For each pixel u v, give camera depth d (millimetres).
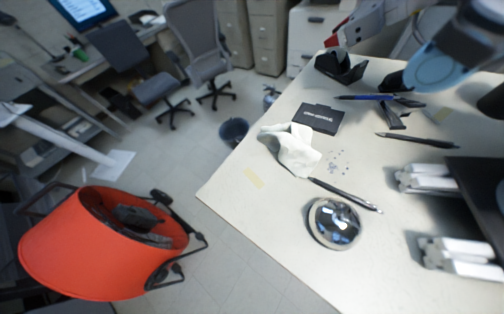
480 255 167
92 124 1753
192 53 1378
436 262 184
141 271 626
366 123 334
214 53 1464
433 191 227
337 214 202
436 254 184
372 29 235
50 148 1558
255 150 340
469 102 323
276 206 269
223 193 297
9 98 1151
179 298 984
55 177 1729
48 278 488
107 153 1812
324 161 301
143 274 636
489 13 133
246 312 902
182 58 2055
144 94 1524
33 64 1562
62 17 1580
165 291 1015
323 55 421
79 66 1388
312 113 354
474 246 171
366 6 247
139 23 1839
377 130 320
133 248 591
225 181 310
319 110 355
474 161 212
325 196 266
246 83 2149
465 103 323
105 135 2001
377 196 253
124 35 1385
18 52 1470
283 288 934
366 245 221
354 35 253
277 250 234
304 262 221
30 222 835
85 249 529
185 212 1283
